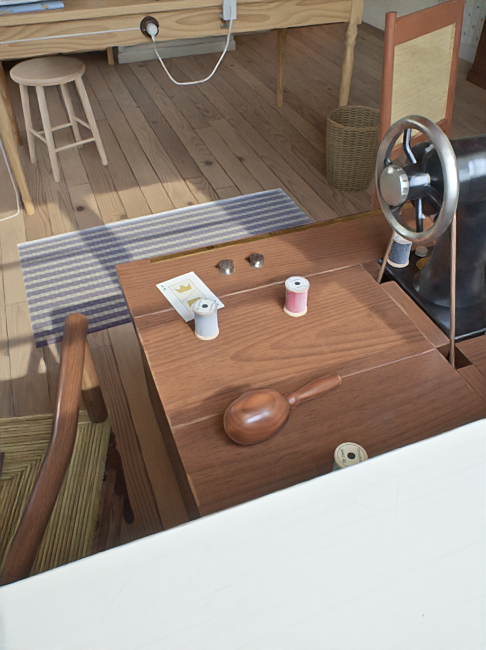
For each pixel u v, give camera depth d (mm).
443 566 268
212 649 241
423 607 254
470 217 630
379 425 565
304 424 567
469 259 665
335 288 733
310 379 613
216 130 2957
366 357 638
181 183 2518
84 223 2267
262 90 3404
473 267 674
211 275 755
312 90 3403
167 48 3853
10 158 2141
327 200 2400
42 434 996
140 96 3336
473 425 332
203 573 266
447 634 246
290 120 3055
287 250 799
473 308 694
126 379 1627
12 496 906
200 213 2309
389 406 584
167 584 262
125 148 2795
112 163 2671
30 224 2264
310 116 3097
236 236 2180
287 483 516
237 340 659
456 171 529
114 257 2075
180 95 3345
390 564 269
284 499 295
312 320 685
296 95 3340
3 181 2539
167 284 738
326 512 290
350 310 699
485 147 580
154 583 263
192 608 254
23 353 1708
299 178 2551
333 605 255
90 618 251
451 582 263
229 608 254
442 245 675
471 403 586
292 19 2182
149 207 2363
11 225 2257
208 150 2774
